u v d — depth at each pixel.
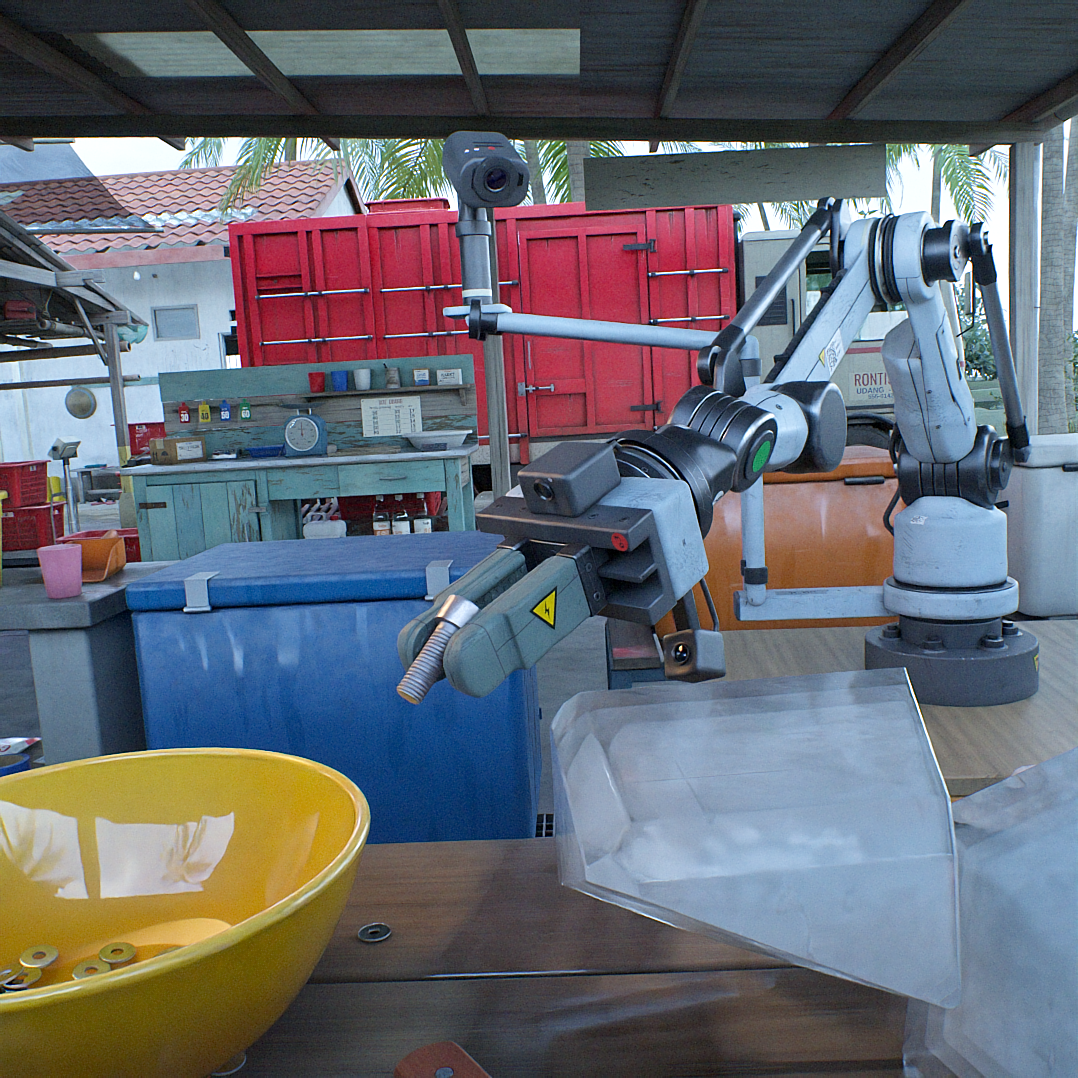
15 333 9.464
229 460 4.930
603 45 4.316
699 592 1.951
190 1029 0.383
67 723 1.977
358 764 1.895
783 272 0.737
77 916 0.550
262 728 1.892
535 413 7.438
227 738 1.897
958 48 4.264
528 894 0.609
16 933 0.531
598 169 5.114
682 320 7.281
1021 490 1.973
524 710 1.897
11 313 8.584
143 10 3.934
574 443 0.482
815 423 0.606
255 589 1.856
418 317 7.414
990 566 0.933
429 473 4.680
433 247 7.342
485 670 0.417
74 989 0.349
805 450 0.612
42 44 4.258
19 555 7.457
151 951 0.536
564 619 0.445
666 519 0.452
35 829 0.561
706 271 7.228
